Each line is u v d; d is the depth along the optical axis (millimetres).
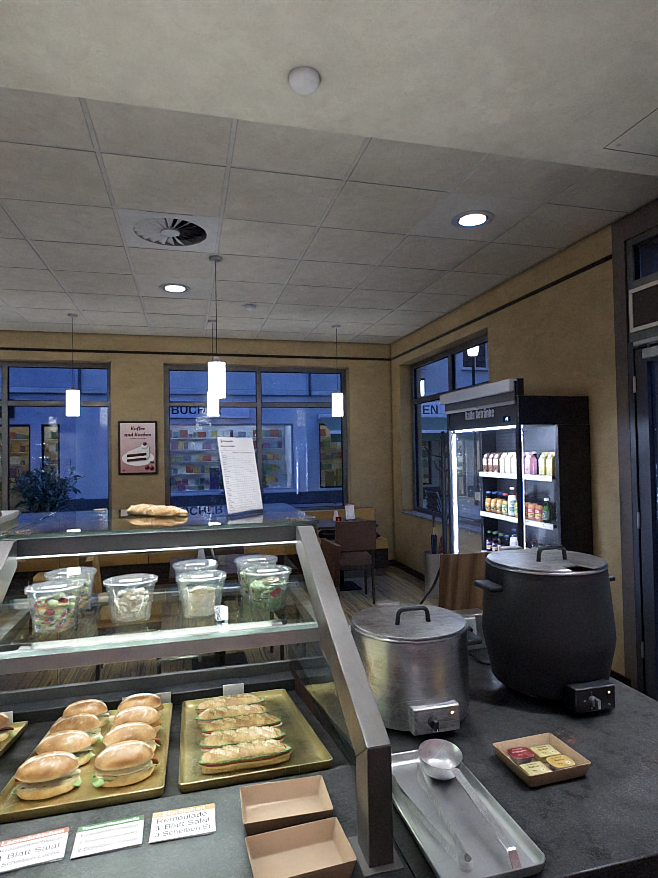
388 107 2135
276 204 3239
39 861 844
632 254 3459
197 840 889
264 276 4554
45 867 836
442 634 1218
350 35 1763
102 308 5457
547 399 3730
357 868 823
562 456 3747
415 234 3735
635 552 3434
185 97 2055
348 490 7444
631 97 2099
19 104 2282
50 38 1754
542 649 1294
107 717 1462
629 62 1908
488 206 3319
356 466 7344
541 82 2004
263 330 6556
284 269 4390
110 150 2637
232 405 7112
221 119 2407
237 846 873
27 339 6378
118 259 4102
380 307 5597
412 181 2990
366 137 2564
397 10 1666
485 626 1434
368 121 2224
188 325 6238
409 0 1630
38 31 1724
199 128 2470
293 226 3559
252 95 2050
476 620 1720
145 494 6657
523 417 3679
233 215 3379
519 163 2821
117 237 3689
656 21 1726
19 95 2225
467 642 1286
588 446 3802
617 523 3574
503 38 1787
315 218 3442
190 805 977
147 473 6650
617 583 3579
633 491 3445
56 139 2537
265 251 3990
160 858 850
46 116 2365
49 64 1870
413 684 1192
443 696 1203
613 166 2613
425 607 1311
